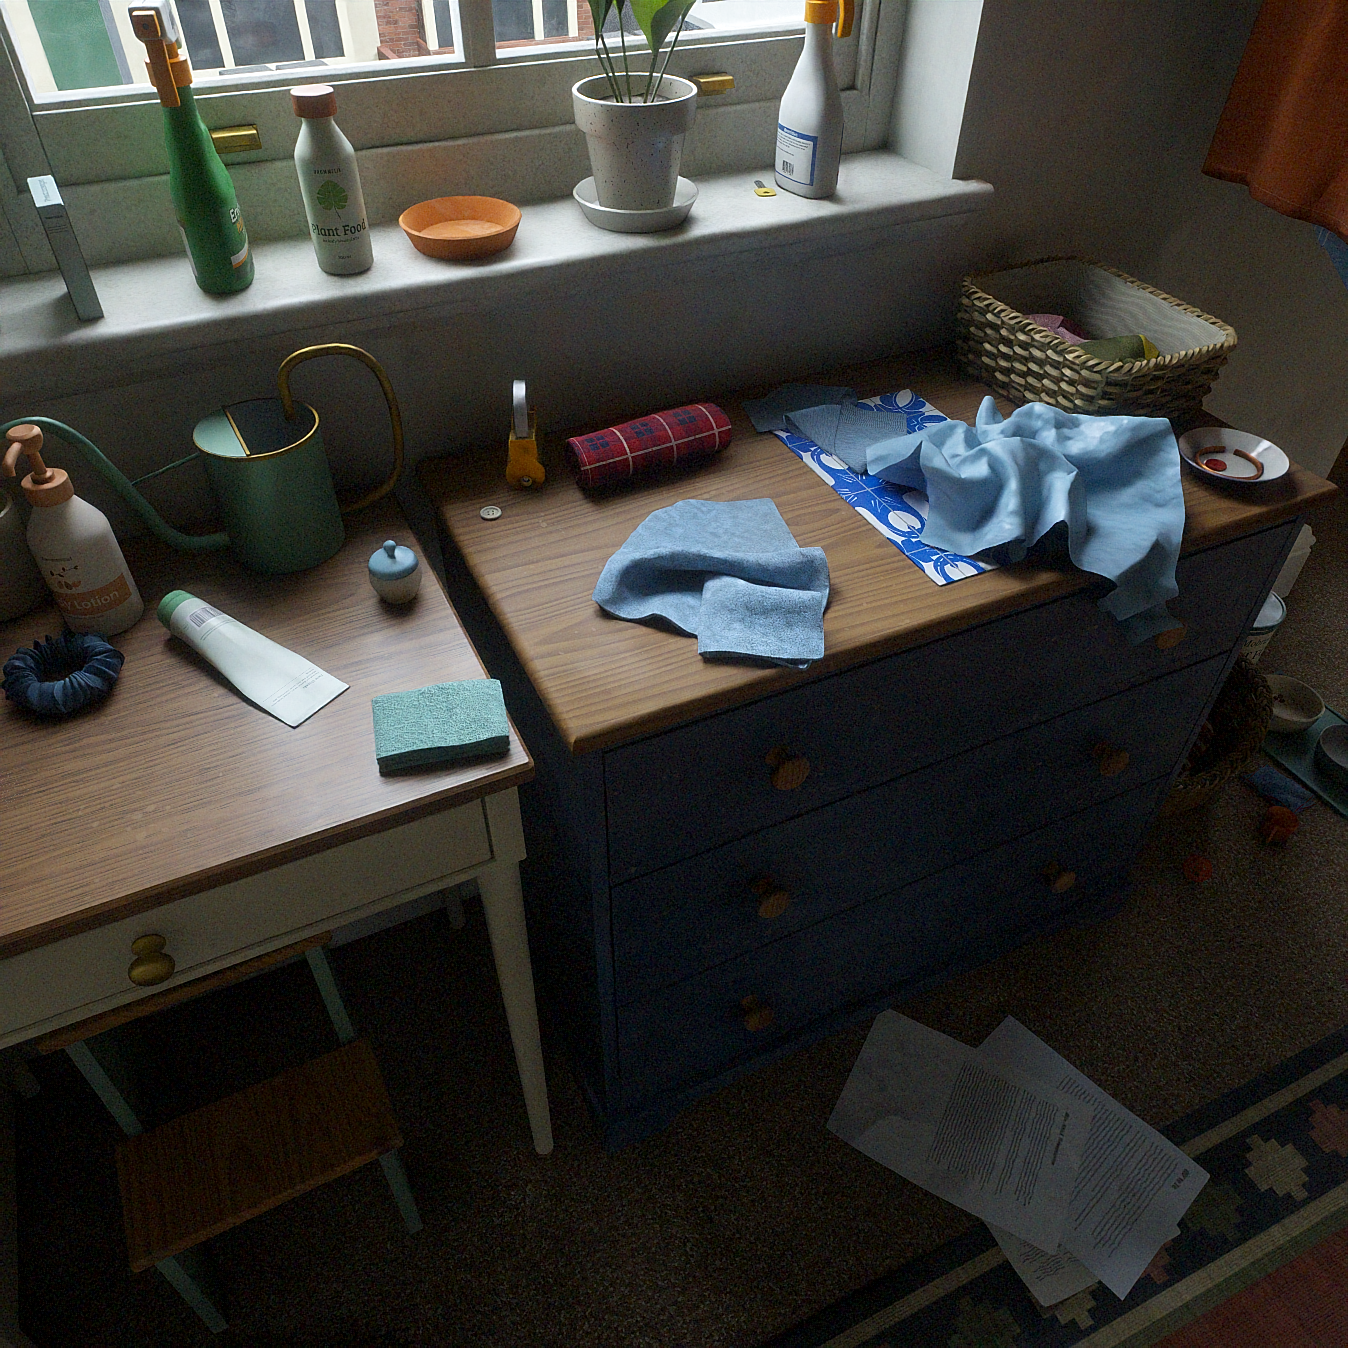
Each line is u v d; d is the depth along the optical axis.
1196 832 1.708
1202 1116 1.353
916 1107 1.361
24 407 0.924
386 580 0.912
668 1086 1.296
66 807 0.759
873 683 0.950
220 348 0.948
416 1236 1.243
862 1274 1.217
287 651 0.875
